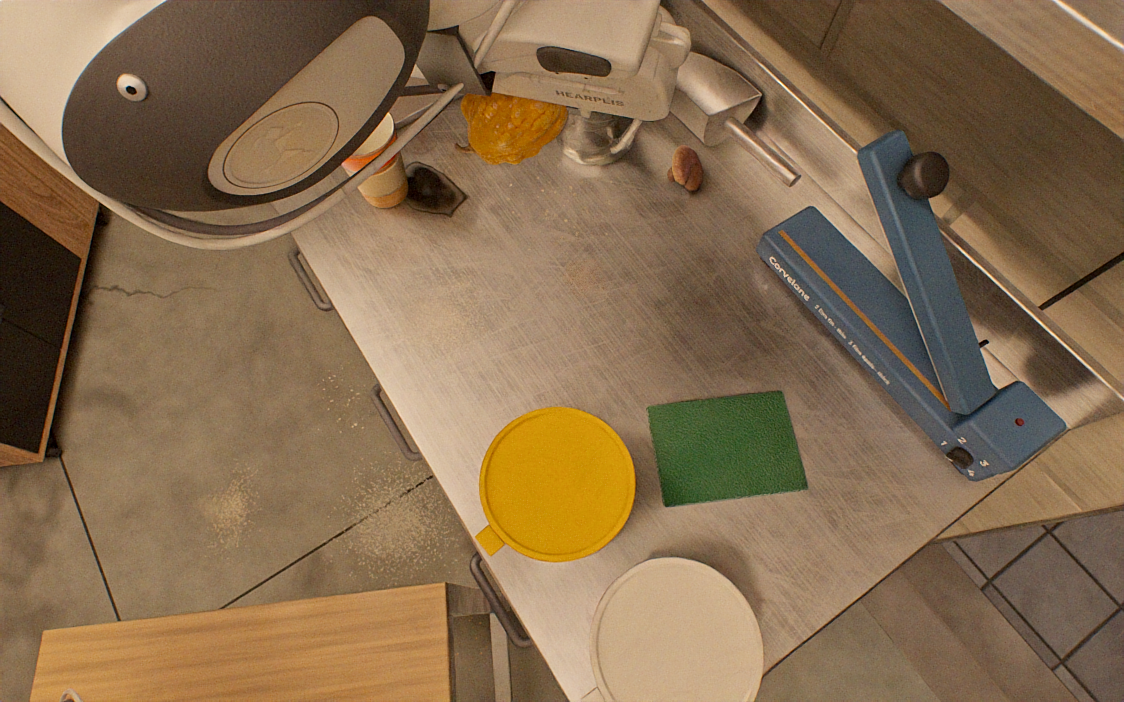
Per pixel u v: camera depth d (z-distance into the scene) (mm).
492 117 391
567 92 337
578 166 789
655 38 281
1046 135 535
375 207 767
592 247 742
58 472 1552
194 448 1572
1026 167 564
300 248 746
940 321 557
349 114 189
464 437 652
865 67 651
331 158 203
